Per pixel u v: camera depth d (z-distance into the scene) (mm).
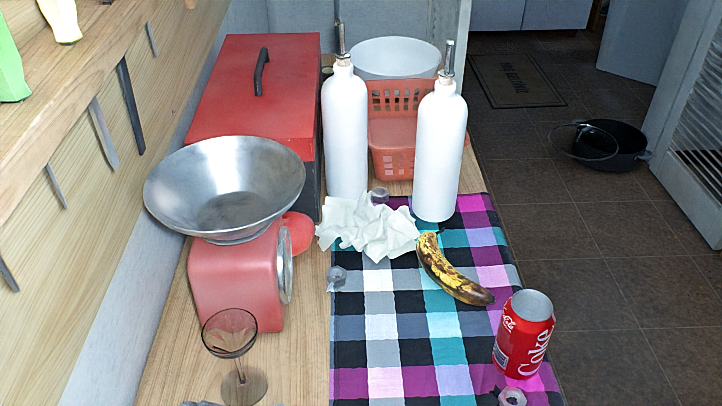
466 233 933
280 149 743
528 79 3199
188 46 939
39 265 472
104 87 608
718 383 1659
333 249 906
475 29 3563
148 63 746
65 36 449
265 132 861
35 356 462
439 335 770
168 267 853
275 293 729
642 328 1820
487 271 865
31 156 354
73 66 424
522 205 2319
